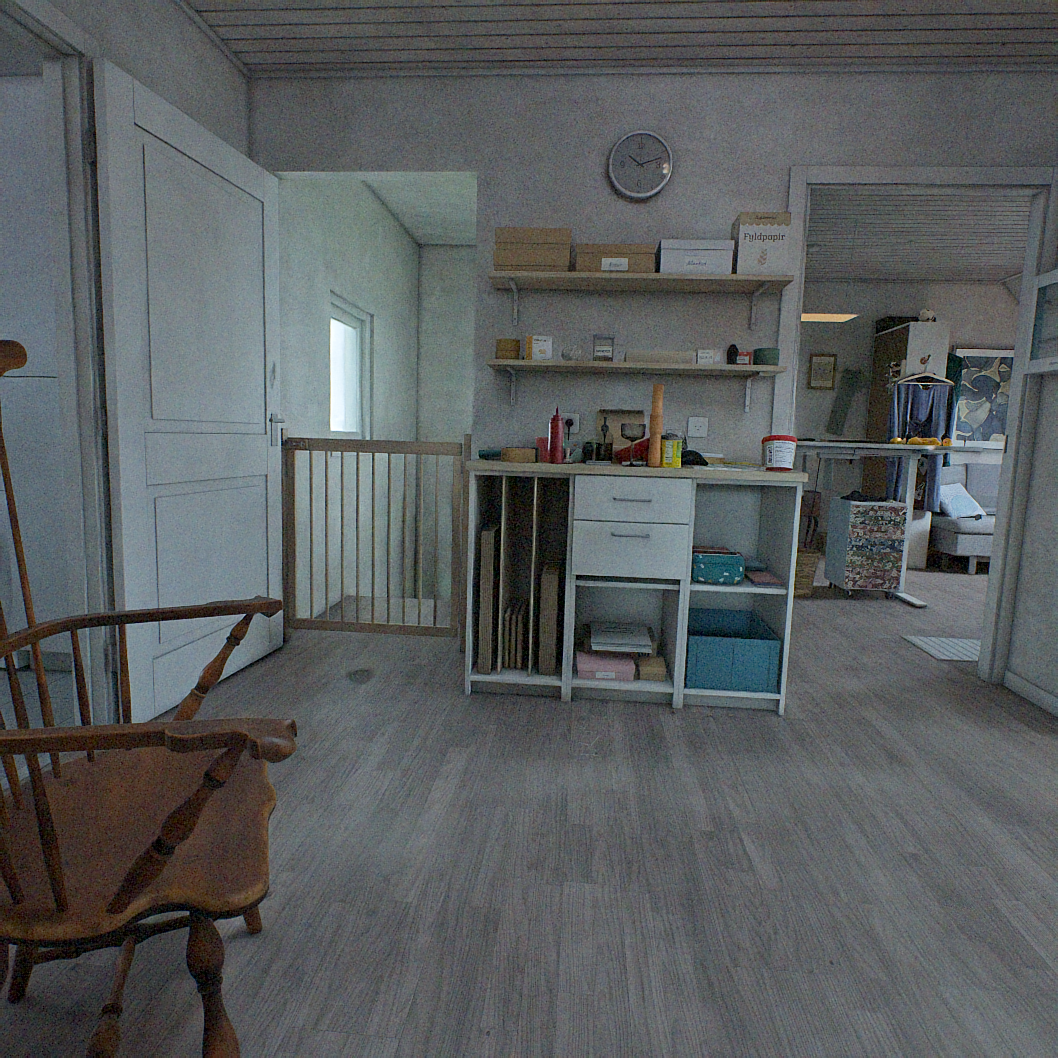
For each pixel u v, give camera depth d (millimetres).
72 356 2117
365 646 3283
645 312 2981
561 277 2759
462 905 1501
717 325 2963
